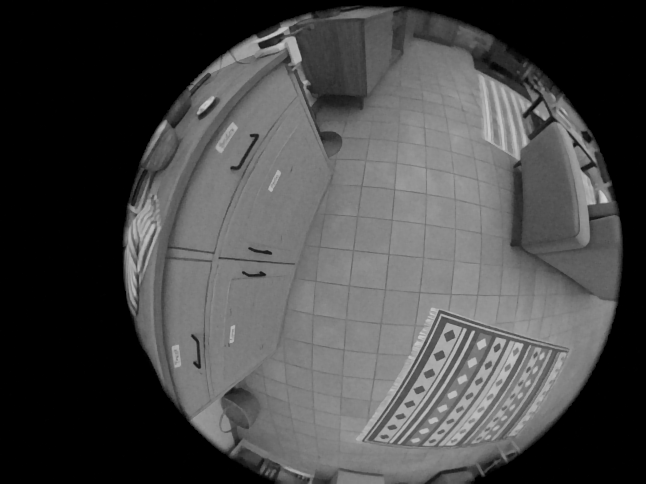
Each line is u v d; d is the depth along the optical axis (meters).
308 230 0.952
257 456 0.667
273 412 0.856
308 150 0.586
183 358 0.212
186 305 0.243
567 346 0.881
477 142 1.044
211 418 0.531
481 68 1.198
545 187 0.623
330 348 0.918
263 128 0.326
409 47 1.217
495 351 0.904
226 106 0.178
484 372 0.890
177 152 0.162
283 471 0.677
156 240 0.146
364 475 0.723
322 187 0.871
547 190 0.608
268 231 0.542
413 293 0.948
